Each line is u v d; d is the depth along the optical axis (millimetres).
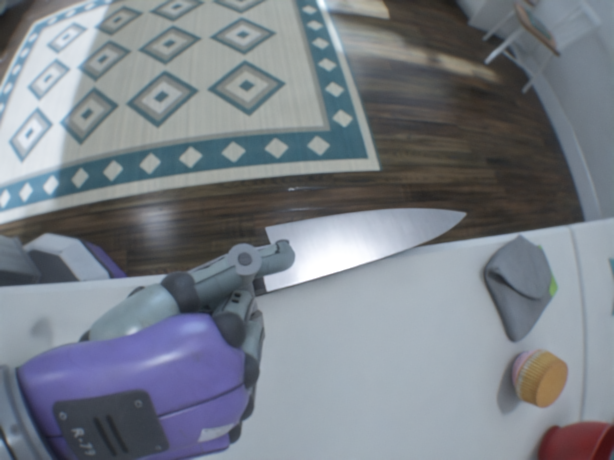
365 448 204
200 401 93
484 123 1276
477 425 219
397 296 236
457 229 1100
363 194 1070
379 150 1124
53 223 884
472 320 241
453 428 216
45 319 189
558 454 177
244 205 1001
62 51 1052
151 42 1115
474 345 236
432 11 1494
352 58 1231
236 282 129
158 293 107
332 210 1039
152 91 1052
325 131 1104
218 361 99
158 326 97
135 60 1080
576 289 274
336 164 1078
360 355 222
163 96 1052
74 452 64
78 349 80
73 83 1017
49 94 989
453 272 248
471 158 1198
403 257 244
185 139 1022
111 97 1024
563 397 238
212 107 1066
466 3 1465
